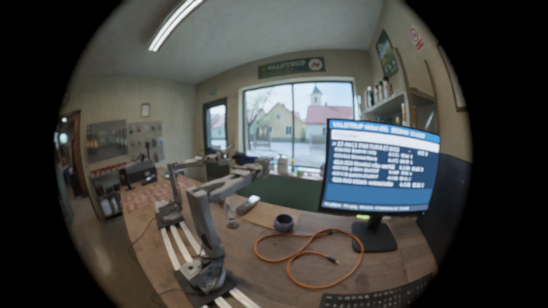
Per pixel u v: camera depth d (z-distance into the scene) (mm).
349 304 98
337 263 250
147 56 1014
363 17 470
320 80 1700
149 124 1912
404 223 283
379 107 785
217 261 246
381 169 288
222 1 554
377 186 297
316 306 135
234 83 2286
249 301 160
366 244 277
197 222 214
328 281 203
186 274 161
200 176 3320
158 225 362
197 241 363
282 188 1952
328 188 378
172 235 359
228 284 201
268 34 1230
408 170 232
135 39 515
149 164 917
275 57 1815
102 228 606
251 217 534
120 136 1331
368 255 238
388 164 274
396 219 336
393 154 262
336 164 360
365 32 703
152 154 2055
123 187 632
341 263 251
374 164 300
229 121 2496
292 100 1985
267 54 1782
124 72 1008
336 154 357
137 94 1506
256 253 333
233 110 2405
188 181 934
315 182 1697
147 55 991
